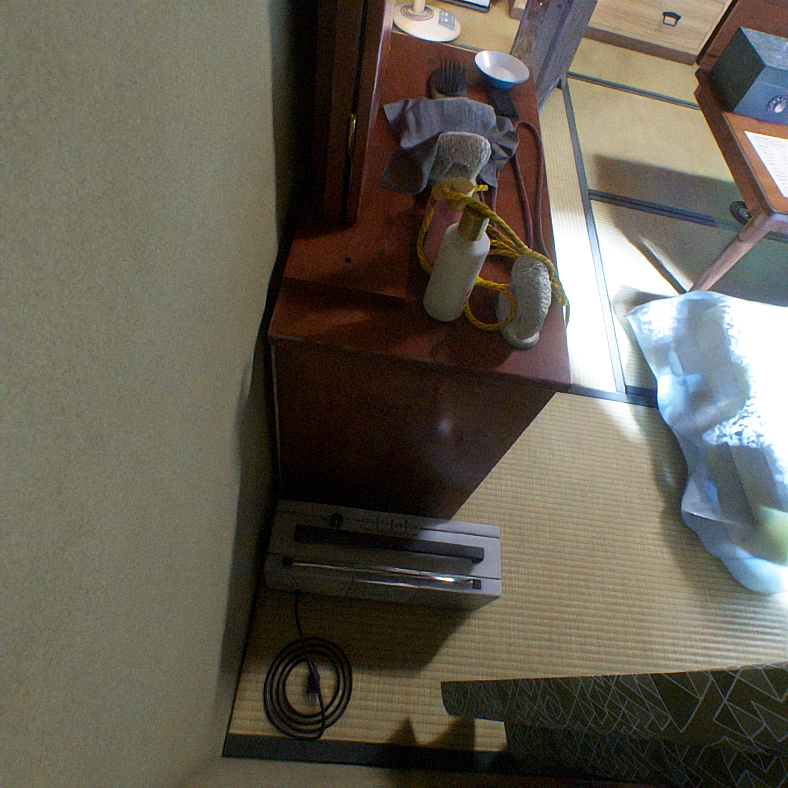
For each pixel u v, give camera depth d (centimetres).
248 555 82.3
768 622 118.8
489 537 99.5
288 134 59.0
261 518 91.9
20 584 19.4
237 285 46.4
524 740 84.5
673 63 272.1
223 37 32.1
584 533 121.4
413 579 92.3
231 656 80.7
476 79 98.5
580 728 50.7
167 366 31.7
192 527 44.0
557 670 104.5
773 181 143.5
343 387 69.1
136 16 21.3
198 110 29.9
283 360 64.7
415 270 68.7
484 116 83.0
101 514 25.6
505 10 265.6
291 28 51.5
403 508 107.8
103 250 21.7
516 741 87.7
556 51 187.3
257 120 43.9
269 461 90.6
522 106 96.6
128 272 24.3
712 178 217.9
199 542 47.4
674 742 38.9
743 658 113.2
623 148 216.4
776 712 29.3
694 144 230.4
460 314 65.1
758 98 157.0
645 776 56.0
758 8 251.5
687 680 35.2
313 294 63.2
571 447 133.2
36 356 18.2
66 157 18.1
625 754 58.6
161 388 31.2
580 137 214.2
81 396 21.8
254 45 39.3
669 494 131.6
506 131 84.7
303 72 62.2
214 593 58.5
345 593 100.6
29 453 18.7
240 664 94.4
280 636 98.1
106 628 28.5
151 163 24.9
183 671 49.0
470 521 117.5
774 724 29.7
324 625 100.5
